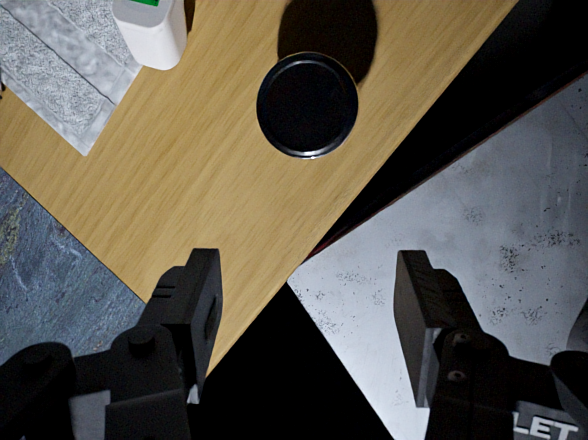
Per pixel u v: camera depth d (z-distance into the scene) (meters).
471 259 0.377
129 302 0.425
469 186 0.372
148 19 0.336
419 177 0.990
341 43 0.353
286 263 0.383
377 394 0.410
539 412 0.091
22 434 0.084
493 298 0.376
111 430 0.074
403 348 0.130
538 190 0.359
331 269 0.408
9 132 0.439
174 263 0.409
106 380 0.097
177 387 0.088
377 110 0.352
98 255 0.428
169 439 0.072
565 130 0.350
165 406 0.078
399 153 1.130
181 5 0.348
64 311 0.444
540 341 0.371
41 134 0.430
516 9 1.032
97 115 0.408
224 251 0.396
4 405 0.085
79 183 0.425
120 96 0.401
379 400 0.410
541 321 0.369
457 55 0.334
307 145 0.332
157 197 0.407
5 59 0.426
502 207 0.367
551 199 0.358
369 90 0.352
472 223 0.374
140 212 0.412
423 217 0.383
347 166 0.362
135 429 0.074
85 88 0.408
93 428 0.097
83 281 0.435
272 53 0.367
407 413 0.405
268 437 1.303
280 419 1.288
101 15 0.397
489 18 0.326
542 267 0.365
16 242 0.450
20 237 0.448
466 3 0.328
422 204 0.382
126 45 0.394
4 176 0.445
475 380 0.089
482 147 0.366
